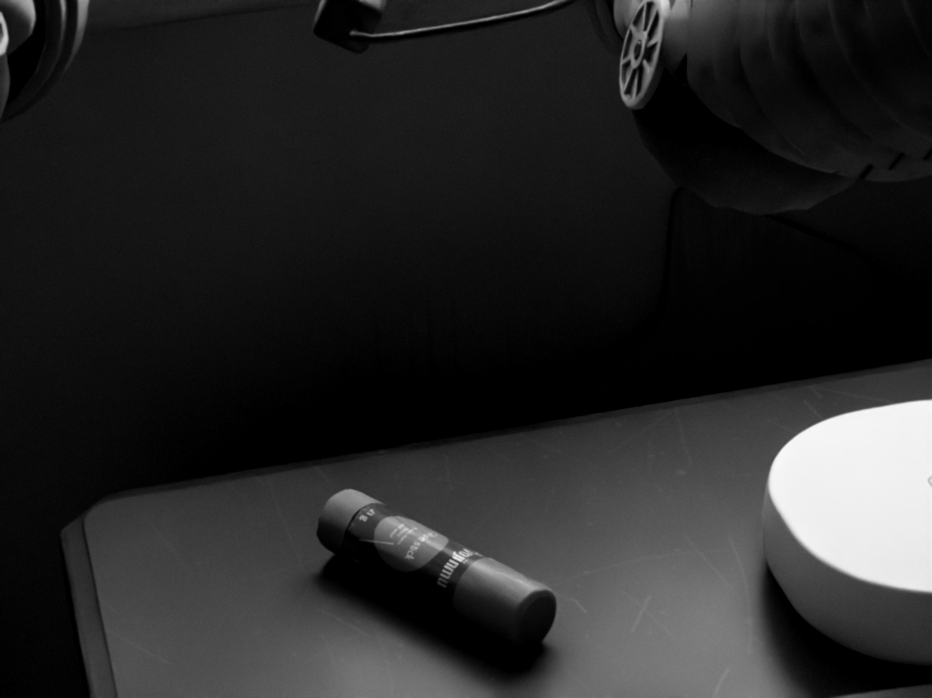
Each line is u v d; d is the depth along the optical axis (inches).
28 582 47.29
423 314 46.48
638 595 37.83
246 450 47.00
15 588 47.29
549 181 45.76
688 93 29.97
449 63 44.21
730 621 37.20
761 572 38.19
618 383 47.43
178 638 37.42
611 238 46.61
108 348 45.35
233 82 43.46
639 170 46.07
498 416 47.90
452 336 46.84
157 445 46.52
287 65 43.54
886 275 48.36
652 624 37.22
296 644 37.18
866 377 42.71
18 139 43.07
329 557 38.98
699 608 37.50
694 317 47.24
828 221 47.50
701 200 46.34
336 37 31.52
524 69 44.59
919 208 47.81
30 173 43.41
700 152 30.24
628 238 46.69
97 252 44.40
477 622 36.70
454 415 47.67
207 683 36.49
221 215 44.60
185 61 43.08
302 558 38.99
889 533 36.17
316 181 44.71
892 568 35.56
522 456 41.12
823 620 36.20
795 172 30.16
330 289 45.80
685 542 38.92
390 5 31.88
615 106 45.34
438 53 44.07
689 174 30.64
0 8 30.68
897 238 48.02
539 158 45.49
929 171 27.49
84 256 44.38
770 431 41.44
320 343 46.28
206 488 40.73
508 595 36.36
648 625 37.20
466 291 46.45
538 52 44.49
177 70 43.13
